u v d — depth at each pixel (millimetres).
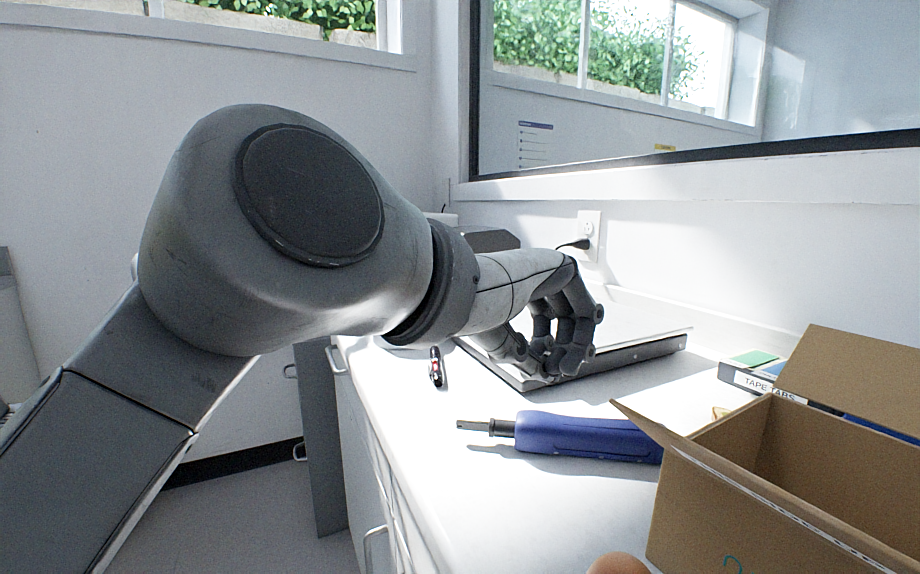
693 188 619
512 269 199
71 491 110
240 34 1236
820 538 151
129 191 1205
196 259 100
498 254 214
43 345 1183
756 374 434
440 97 1502
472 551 248
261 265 104
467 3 1277
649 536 237
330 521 1261
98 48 1088
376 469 599
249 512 1356
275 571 1133
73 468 112
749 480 130
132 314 136
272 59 1304
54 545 104
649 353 543
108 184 1176
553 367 285
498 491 302
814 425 263
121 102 1144
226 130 108
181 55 1186
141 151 1196
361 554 957
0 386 1002
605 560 198
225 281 102
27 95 1037
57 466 110
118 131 1157
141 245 125
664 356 576
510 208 1137
